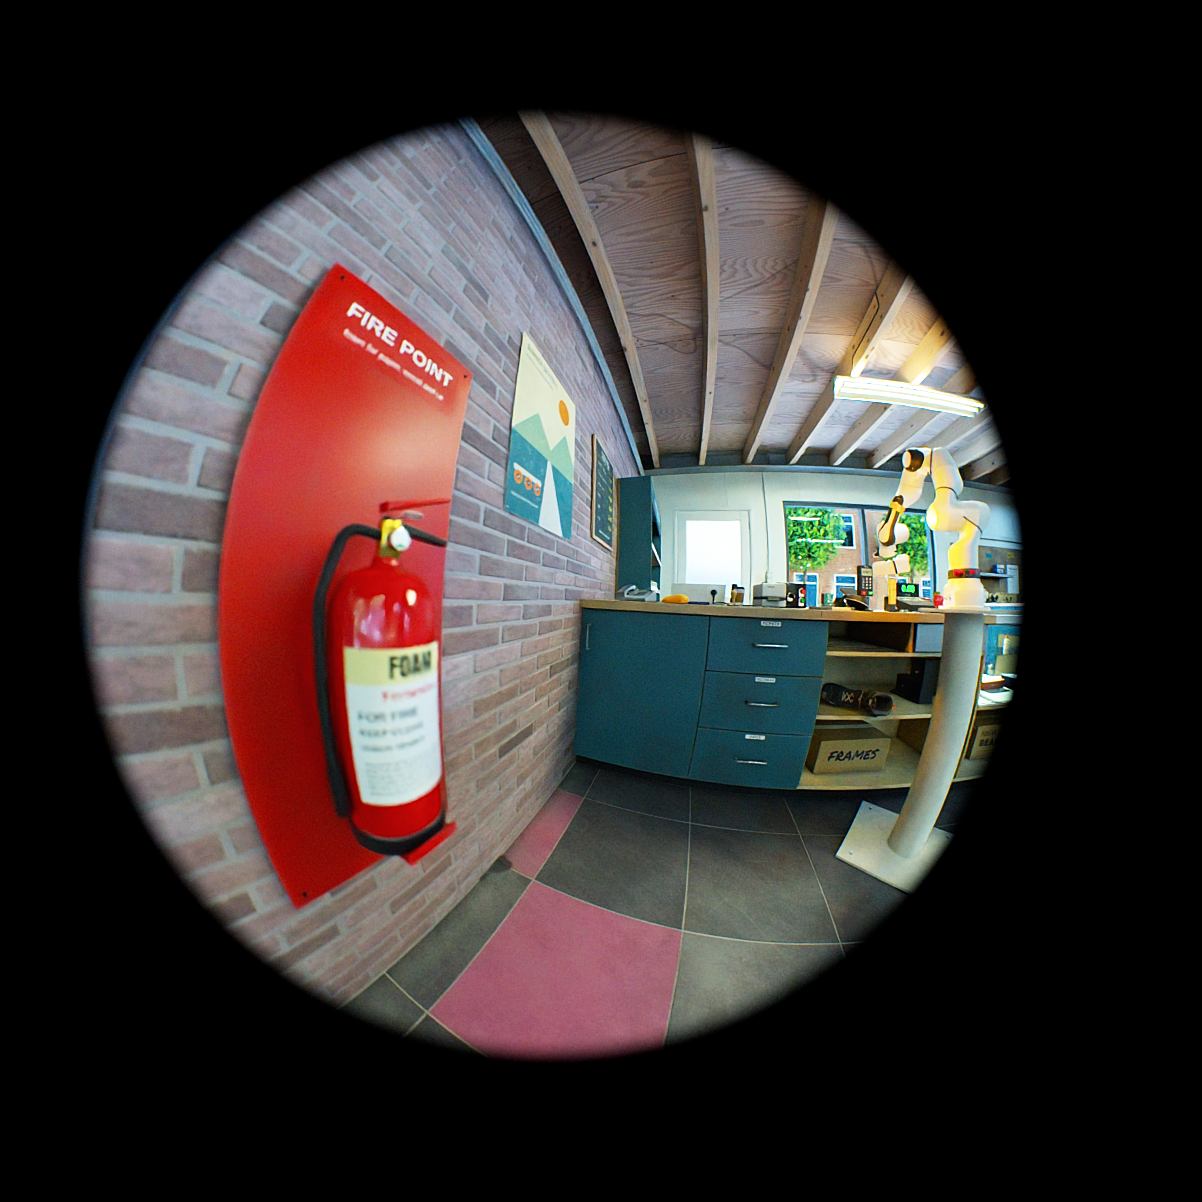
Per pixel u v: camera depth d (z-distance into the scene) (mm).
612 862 696
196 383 131
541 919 479
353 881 284
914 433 1198
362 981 194
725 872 573
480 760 652
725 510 3042
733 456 2905
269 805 203
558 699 1128
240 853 151
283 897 173
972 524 316
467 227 426
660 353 1652
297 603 280
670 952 344
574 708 1320
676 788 1095
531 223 636
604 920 472
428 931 392
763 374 1571
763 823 750
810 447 2308
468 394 544
